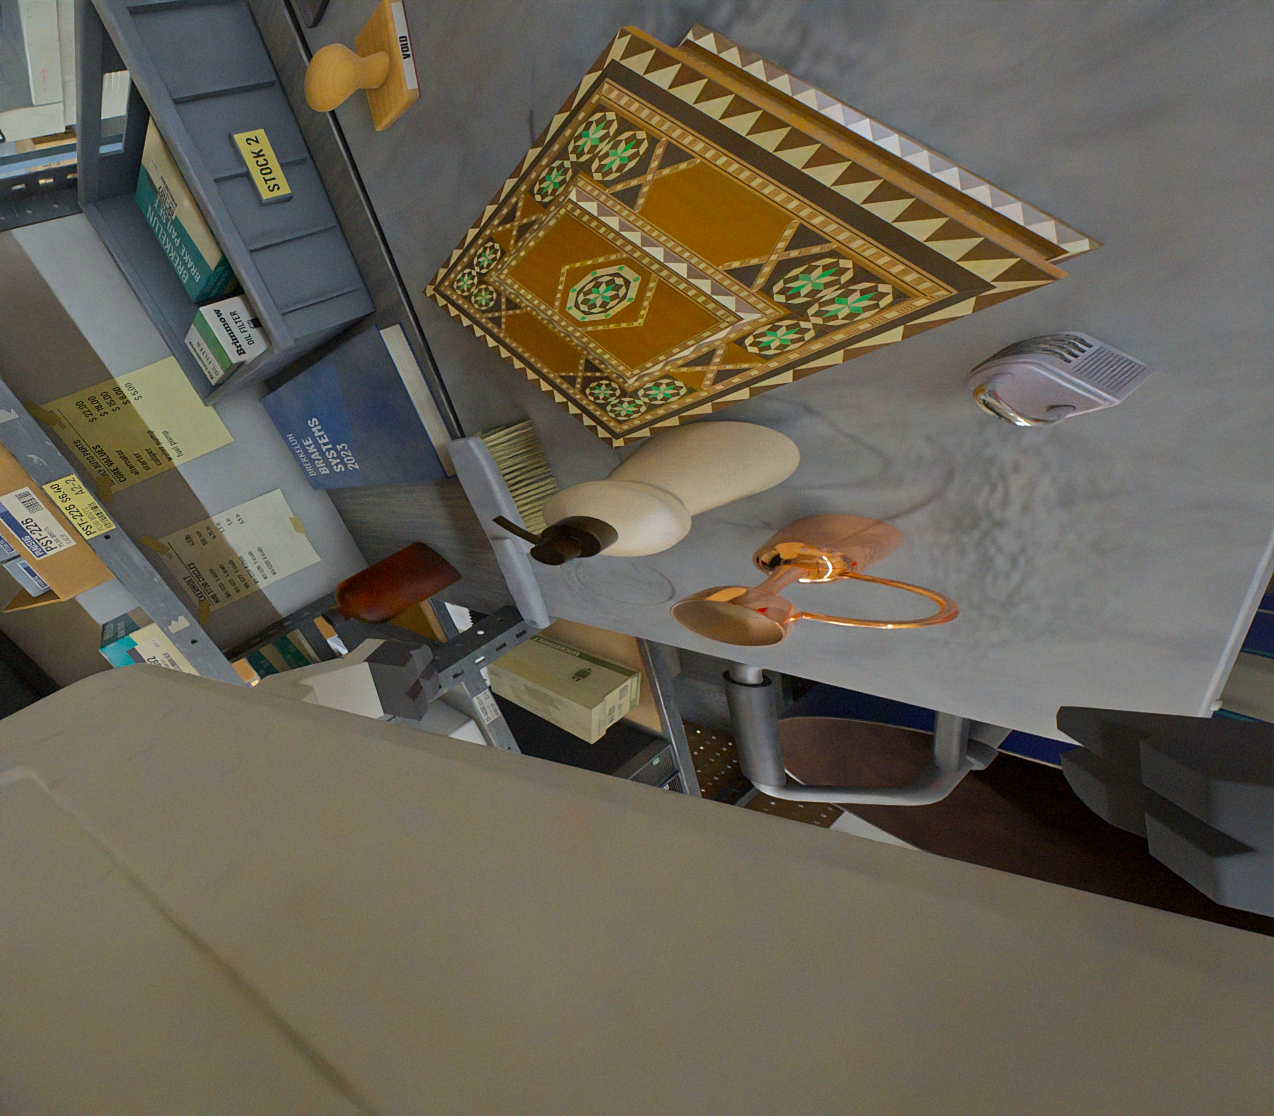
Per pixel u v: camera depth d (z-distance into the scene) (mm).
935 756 440
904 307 150
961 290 140
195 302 538
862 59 156
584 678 647
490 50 229
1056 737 228
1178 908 504
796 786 473
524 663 710
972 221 135
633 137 172
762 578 289
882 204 142
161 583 342
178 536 648
